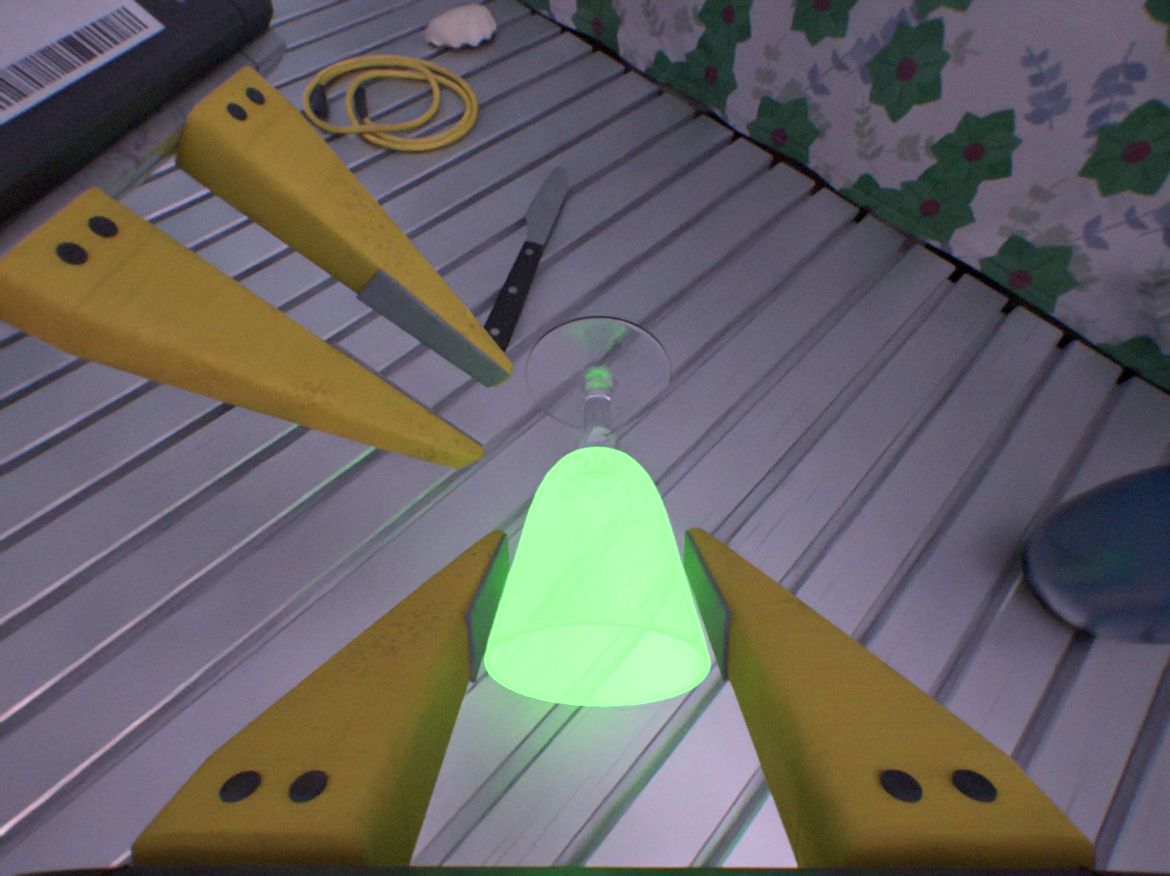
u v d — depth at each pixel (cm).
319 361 13.1
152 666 26.3
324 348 13.3
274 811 6.4
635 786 26.3
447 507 30.9
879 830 6.0
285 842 6.2
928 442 35.0
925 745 7.1
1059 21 31.1
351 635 27.5
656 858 24.1
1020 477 34.3
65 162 10.6
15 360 33.5
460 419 33.6
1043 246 38.7
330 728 7.7
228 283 12.0
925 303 42.3
